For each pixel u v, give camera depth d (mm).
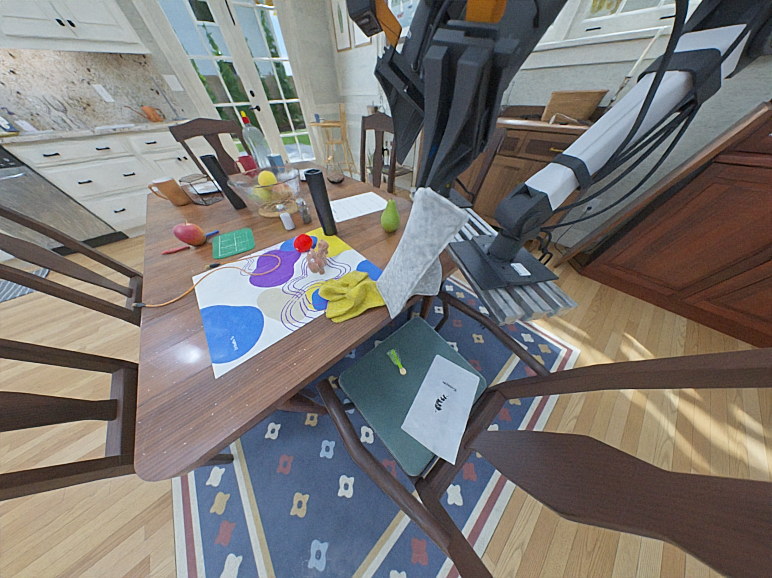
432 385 566
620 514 172
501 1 129
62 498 755
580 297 1381
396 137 307
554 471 246
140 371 327
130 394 567
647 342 1131
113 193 1867
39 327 1336
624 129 241
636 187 281
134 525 702
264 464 803
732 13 192
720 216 953
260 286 462
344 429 346
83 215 1820
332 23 2400
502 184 1573
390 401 542
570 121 1252
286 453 826
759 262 940
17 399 401
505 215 341
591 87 1264
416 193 225
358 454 319
